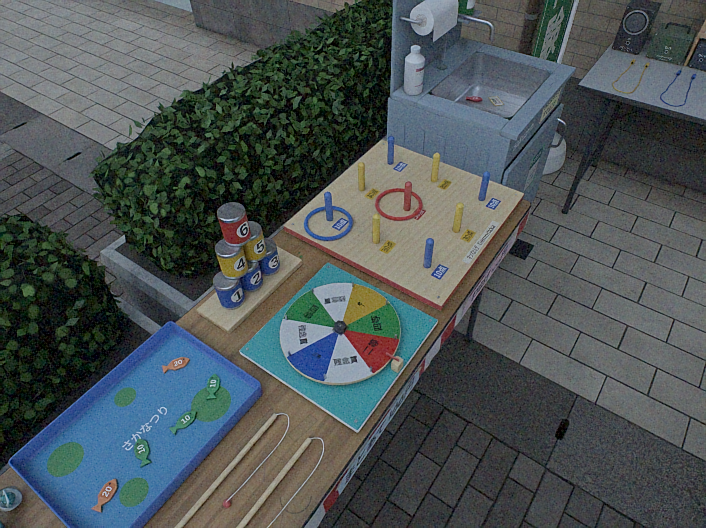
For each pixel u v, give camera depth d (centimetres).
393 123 187.3
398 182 162.2
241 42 403.7
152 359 124.0
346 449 108.3
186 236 156.4
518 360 202.1
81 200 275.2
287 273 140.4
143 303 195.4
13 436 133.6
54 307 127.6
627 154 279.6
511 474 172.1
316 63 190.0
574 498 166.5
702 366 198.5
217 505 101.2
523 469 173.2
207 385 118.2
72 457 108.0
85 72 375.1
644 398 189.9
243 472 105.5
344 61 192.2
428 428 183.7
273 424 112.5
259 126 165.1
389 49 206.6
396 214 151.9
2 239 129.1
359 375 114.6
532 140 184.2
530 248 222.6
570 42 260.5
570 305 220.0
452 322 133.3
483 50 200.4
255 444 109.5
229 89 181.0
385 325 123.7
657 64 220.5
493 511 164.3
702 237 246.1
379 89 212.6
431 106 173.0
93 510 100.6
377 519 163.4
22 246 130.9
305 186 196.3
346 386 115.6
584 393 191.7
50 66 382.7
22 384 128.8
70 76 371.3
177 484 102.3
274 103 172.9
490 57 198.4
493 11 273.6
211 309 132.4
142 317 163.2
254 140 163.6
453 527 161.4
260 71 183.7
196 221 153.6
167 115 168.7
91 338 142.9
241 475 105.1
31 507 101.7
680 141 259.2
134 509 100.6
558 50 240.2
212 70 372.9
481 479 171.2
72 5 463.8
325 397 113.8
